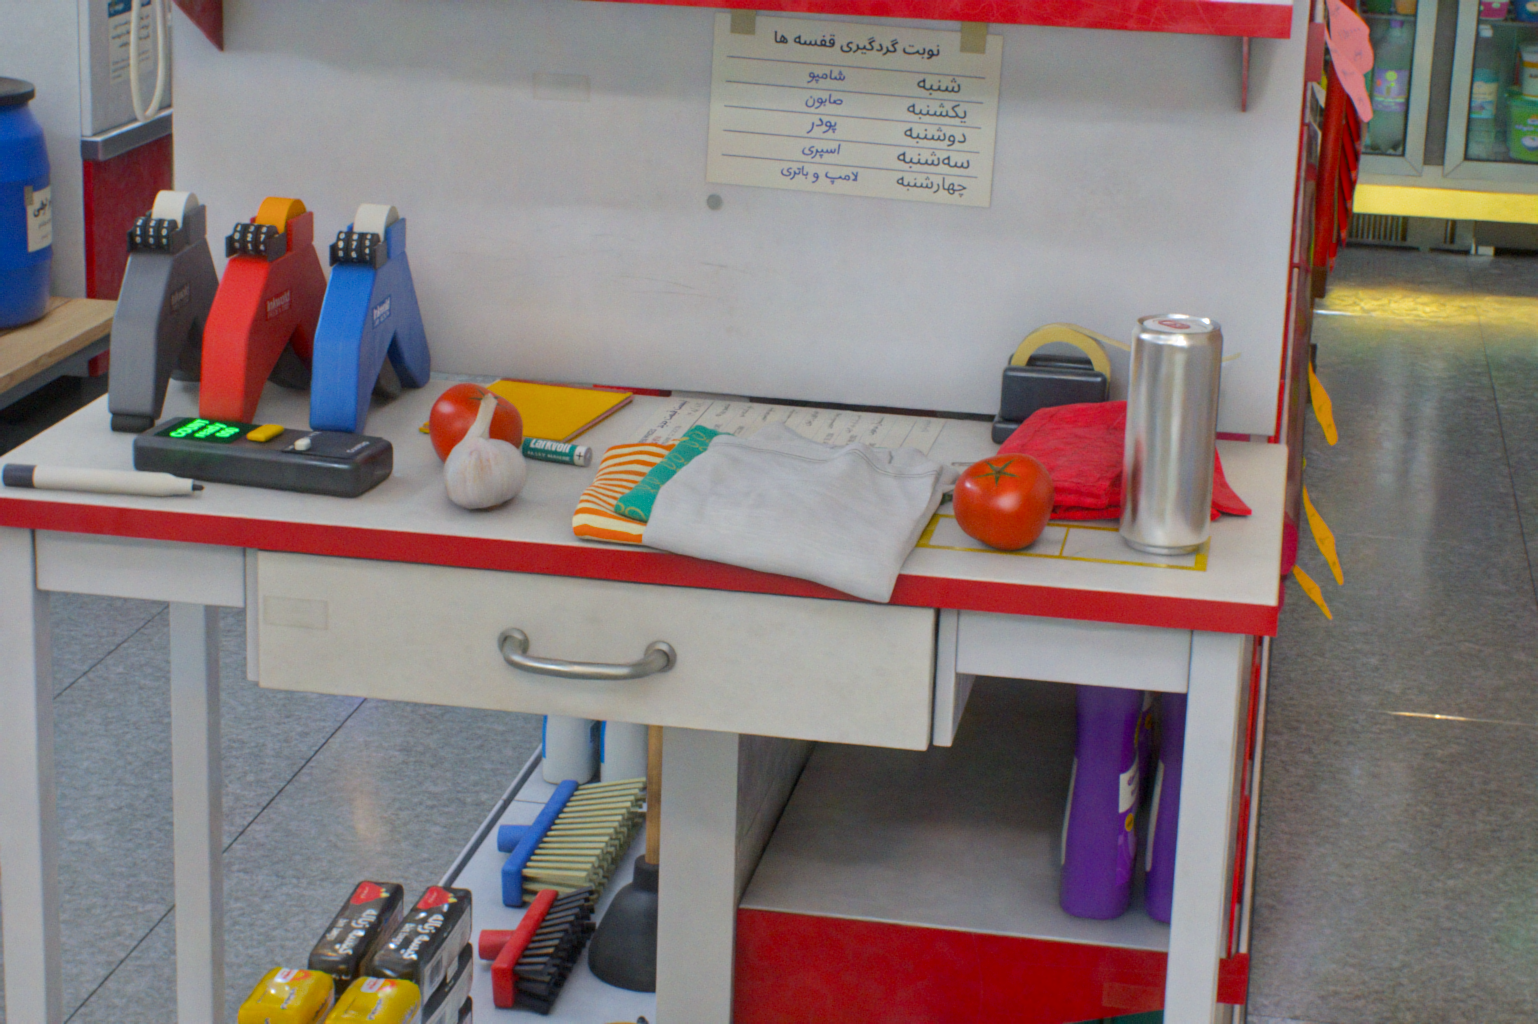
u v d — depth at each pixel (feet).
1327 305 22.983
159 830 12.372
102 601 15.196
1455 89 24.577
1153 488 6.303
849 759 8.997
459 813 12.653
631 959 9.991
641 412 7.362
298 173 7.556
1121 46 7.108
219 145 7.575
